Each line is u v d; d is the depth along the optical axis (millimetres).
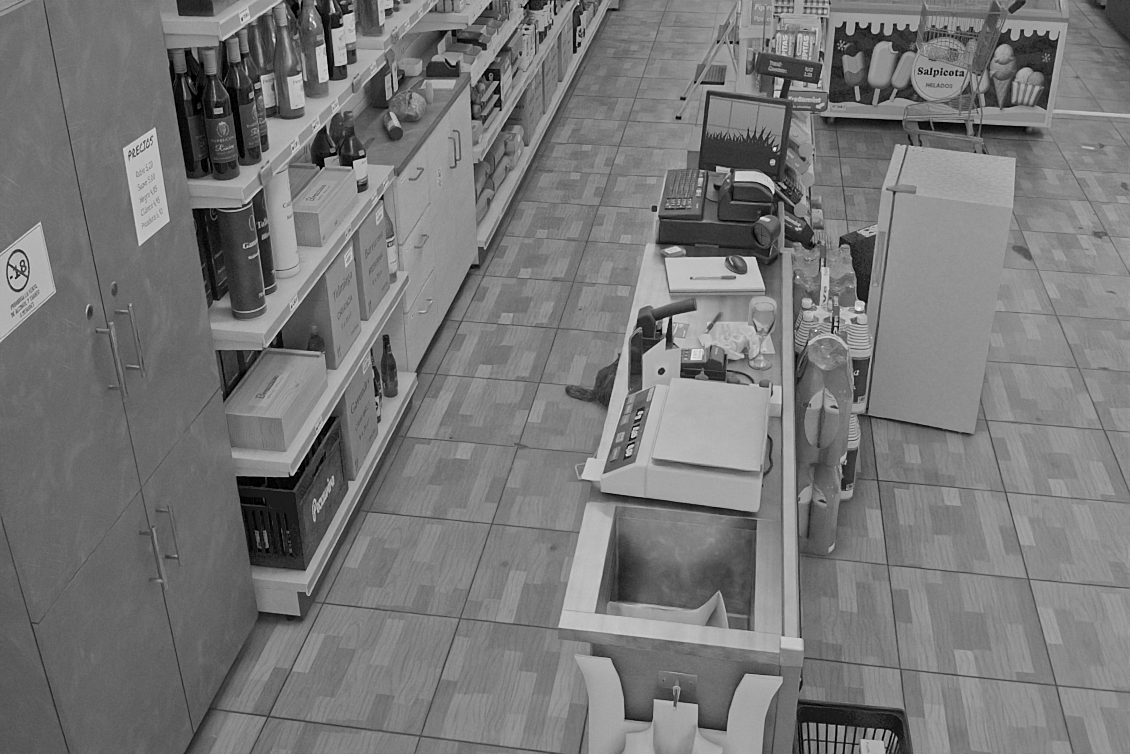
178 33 2745
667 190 4002
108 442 2540
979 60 6639
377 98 4698
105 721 2594
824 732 3166
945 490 4089
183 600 2946
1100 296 5336
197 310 2920
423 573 3724
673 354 2952
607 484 2660
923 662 3386
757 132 3926
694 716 2320
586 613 2349
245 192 2924
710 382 2874
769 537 2552
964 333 4199
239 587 3284
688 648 2287
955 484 4119
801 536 3770
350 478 3896
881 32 6985
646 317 3207
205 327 2970
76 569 2442
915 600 3610
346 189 3725
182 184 2799
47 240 2264
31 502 2266
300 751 3117
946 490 4089
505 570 3733
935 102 7120
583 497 4059
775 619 2334
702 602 2738
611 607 2611
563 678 3336
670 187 4006
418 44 5419
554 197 6364
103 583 2555
